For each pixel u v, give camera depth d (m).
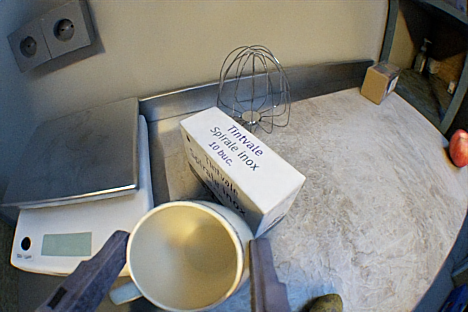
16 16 0.212
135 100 0.332
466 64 0.134
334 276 0.147
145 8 0.293
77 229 0.190
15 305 0.303
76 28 0.244
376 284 0.114
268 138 0.341
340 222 0.199
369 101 0.393
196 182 0.287
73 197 0.186
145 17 0.303
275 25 0.365
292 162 0.293
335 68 0.452
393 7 0.342
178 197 0.269
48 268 0.144
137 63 0.352
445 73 0.456
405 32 0.446
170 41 0.342
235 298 0.155
